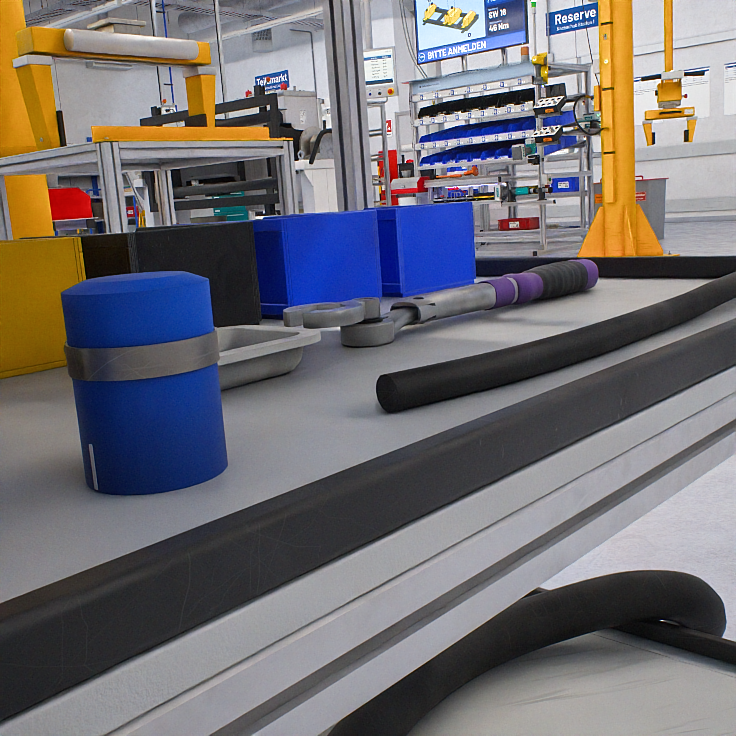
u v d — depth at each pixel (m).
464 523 0.256
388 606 0.233
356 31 0.944
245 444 0.331
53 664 0.164
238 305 0.628
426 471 0.241
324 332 0.594
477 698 0.764
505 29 7.082
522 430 0.275
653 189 8.580
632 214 6.648
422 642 0.245
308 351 0.524
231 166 5.502
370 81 7.572
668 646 0.826
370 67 7.549
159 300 0.272
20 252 0.507
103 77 16.158
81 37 2.329
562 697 0.756
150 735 0.181
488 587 0.267
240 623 0.196
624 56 6.422
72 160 2.258
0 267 0.500
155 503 0.271
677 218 11.549
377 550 0.228
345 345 0.531
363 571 0.225
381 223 0.761
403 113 10.266
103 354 0.272
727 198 11.062
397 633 0.247
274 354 0.443
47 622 0.162
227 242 0.616
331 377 0.443
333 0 0.931
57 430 0.374
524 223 9.548
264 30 14.802
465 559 0.257
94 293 0.270
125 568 0.177
